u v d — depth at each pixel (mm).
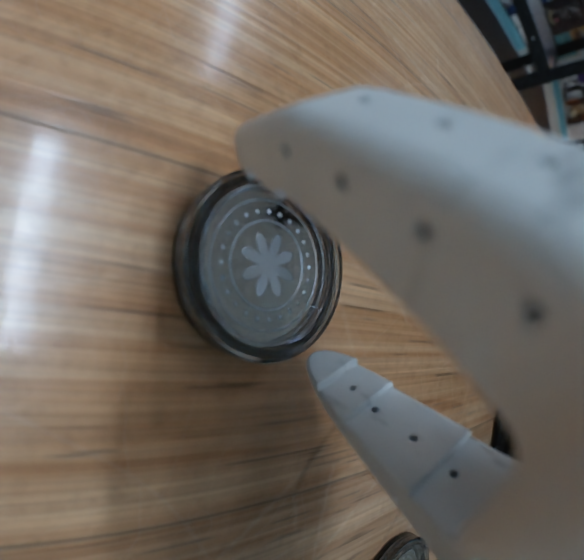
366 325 112
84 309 62
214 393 79
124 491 65
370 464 66
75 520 58
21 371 54
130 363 67
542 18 1202
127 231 67
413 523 58
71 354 60
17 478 52
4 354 53
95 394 63
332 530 104
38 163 56
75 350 61
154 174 70
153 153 70
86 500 60
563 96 4919
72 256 60
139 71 67
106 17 61
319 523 100
